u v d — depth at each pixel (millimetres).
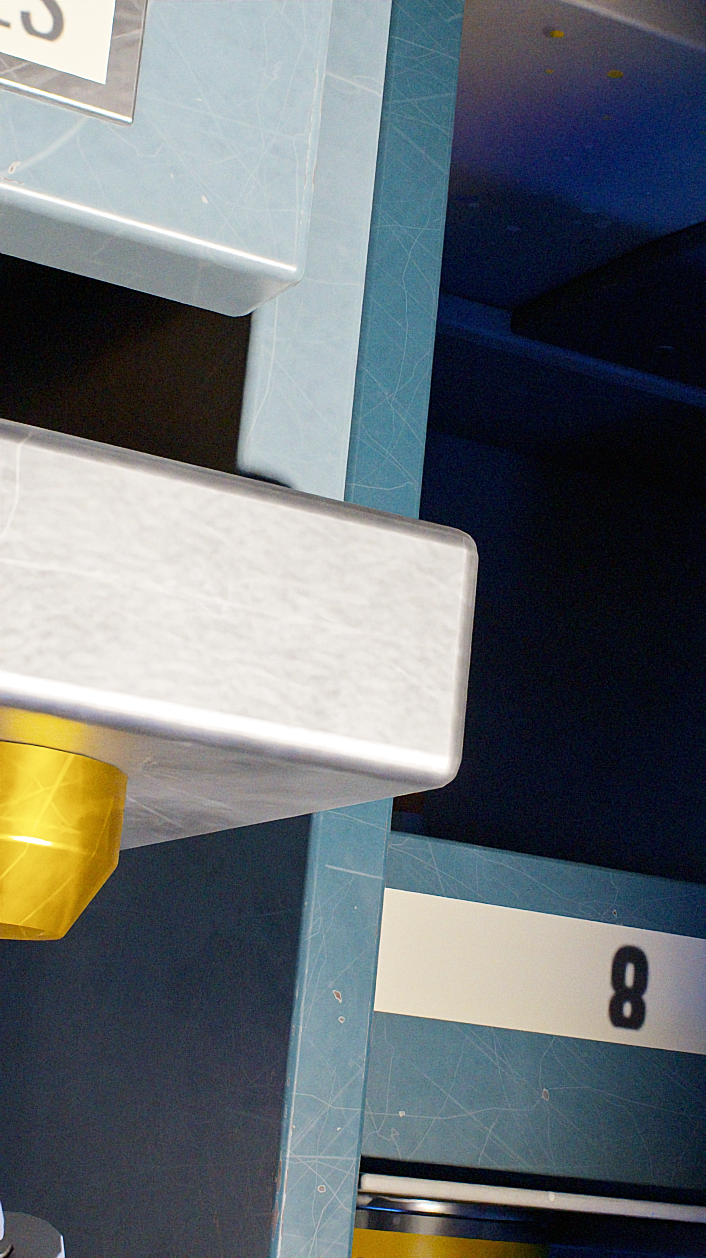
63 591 291
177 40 323
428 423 1007
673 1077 637
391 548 314
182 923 628
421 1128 599
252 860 599
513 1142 611
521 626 1024
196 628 299
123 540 296
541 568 1033
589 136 726
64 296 422
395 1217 676
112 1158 640
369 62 364
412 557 315
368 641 310
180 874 635
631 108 706
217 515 302
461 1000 609
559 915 627
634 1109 630
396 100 615
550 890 627
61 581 291
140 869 658
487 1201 583
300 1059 564
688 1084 639
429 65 622
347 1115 567
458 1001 609
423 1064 602
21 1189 691
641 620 1054
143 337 385
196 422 359
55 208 312
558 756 1024
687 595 1068
